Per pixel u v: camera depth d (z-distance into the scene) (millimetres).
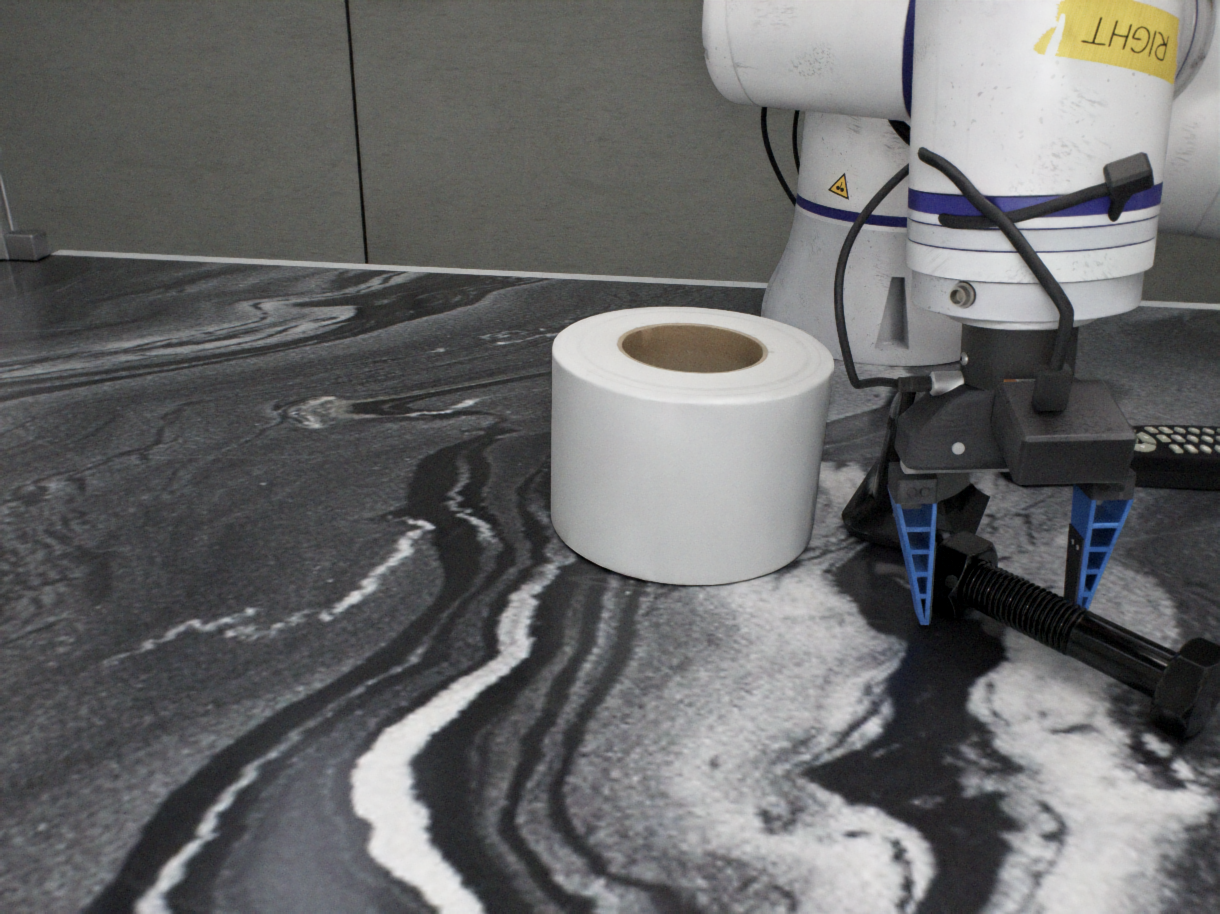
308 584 535
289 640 491
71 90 1662
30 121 1686
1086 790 415
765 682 472
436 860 374
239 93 1654
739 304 995
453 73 1628
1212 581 561
